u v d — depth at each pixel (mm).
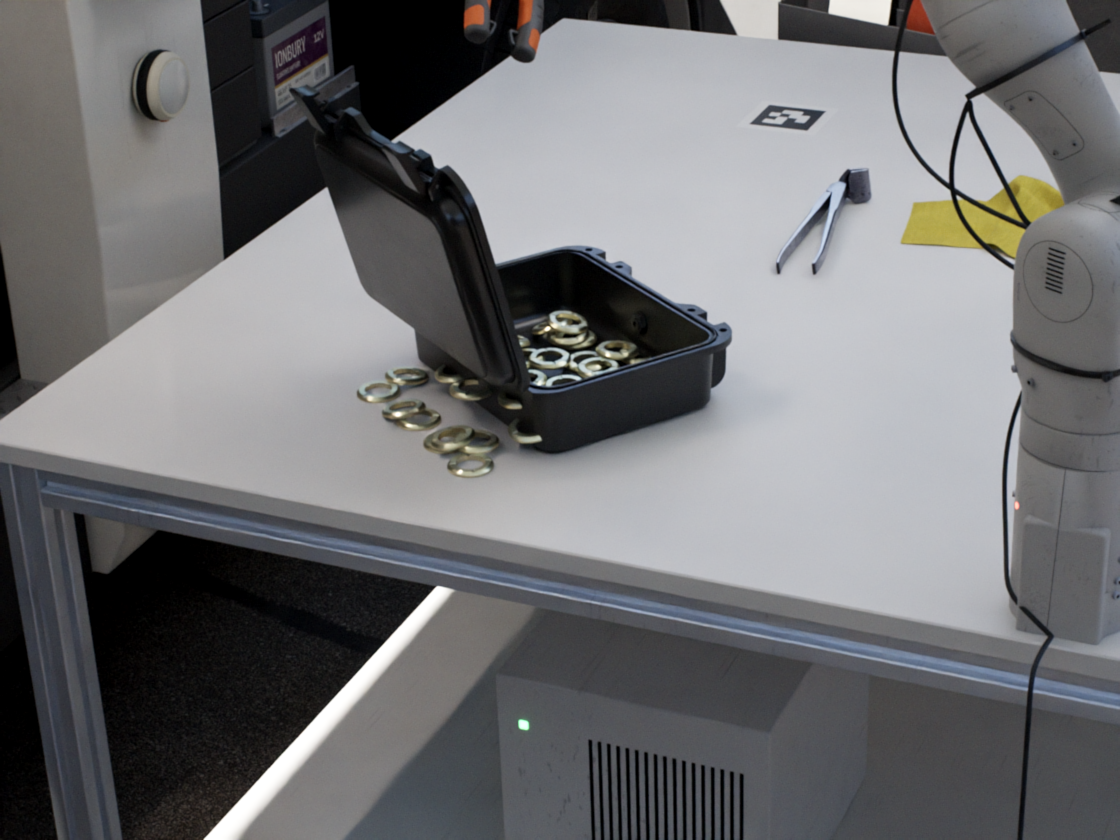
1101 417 1633
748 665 2331
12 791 3040
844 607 1773
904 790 2589
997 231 2383
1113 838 2500
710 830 2308
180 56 2693
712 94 2828
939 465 1967
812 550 1848
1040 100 1622
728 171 2596
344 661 3292
